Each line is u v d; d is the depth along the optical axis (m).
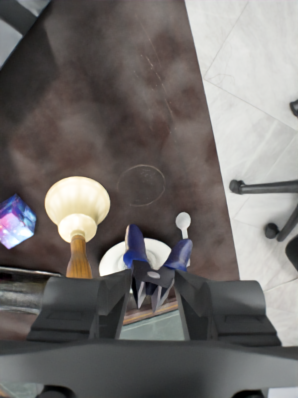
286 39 1.116
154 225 0.497
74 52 0.350
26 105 0.373
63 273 0.522
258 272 1.767
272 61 1.154
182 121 0.414
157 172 0.448
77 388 0.081
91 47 0.350
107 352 0.079
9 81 0.355
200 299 0.135
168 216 0.492
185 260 0.228
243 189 1.329
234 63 1.140
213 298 0.120
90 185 0.434
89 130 0.402
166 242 0.519
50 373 0.080
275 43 1.119
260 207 1.518
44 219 0.462
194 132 0.425
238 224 1.553
